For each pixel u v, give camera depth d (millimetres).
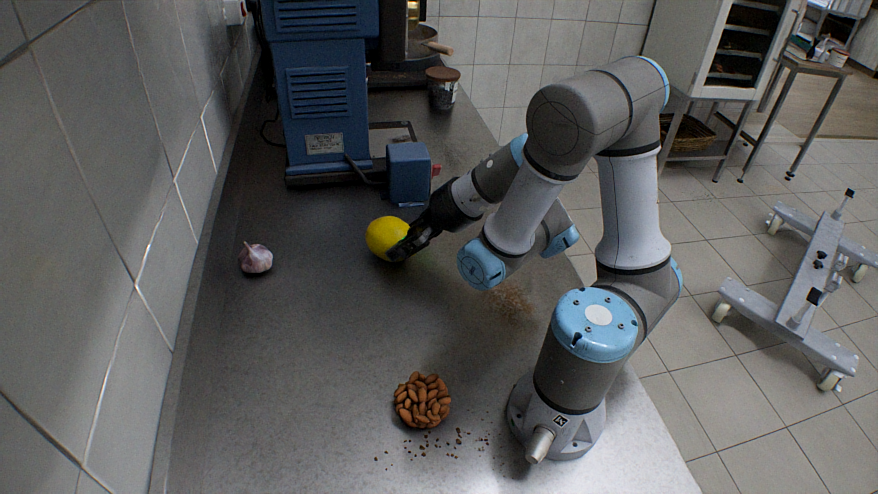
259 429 566
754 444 1428
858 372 1663
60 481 276
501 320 731
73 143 346
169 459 429
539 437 529
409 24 854
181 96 640
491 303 756
